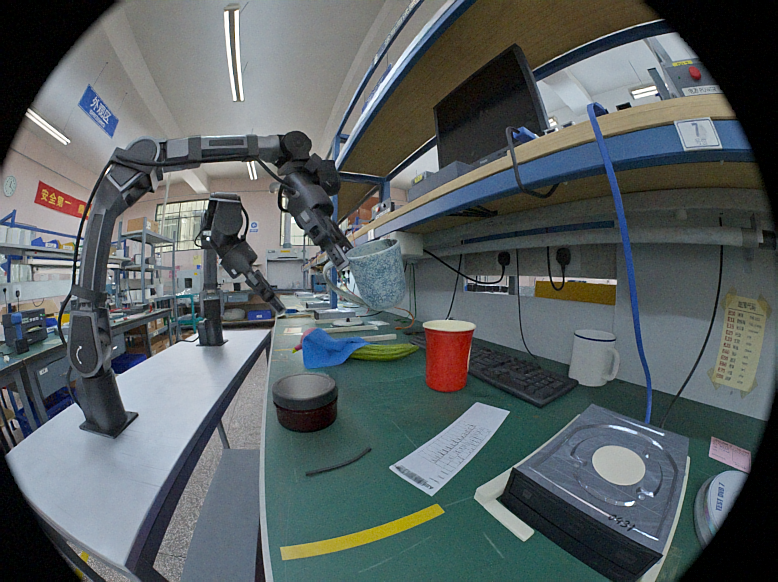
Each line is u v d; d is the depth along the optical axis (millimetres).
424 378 440
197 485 763
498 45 318
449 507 152
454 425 279
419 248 599
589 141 145
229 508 513
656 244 236
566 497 99
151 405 278
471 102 463
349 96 2031
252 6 715
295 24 1077
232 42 879
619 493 79
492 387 381
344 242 421
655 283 248
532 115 324
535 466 141
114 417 183
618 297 328
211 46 1008
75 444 107
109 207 169
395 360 547
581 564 59
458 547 111
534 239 418
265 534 117
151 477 141
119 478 113
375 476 197
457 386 374
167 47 721
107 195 161
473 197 321
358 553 111
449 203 374
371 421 298
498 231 520
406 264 1108
